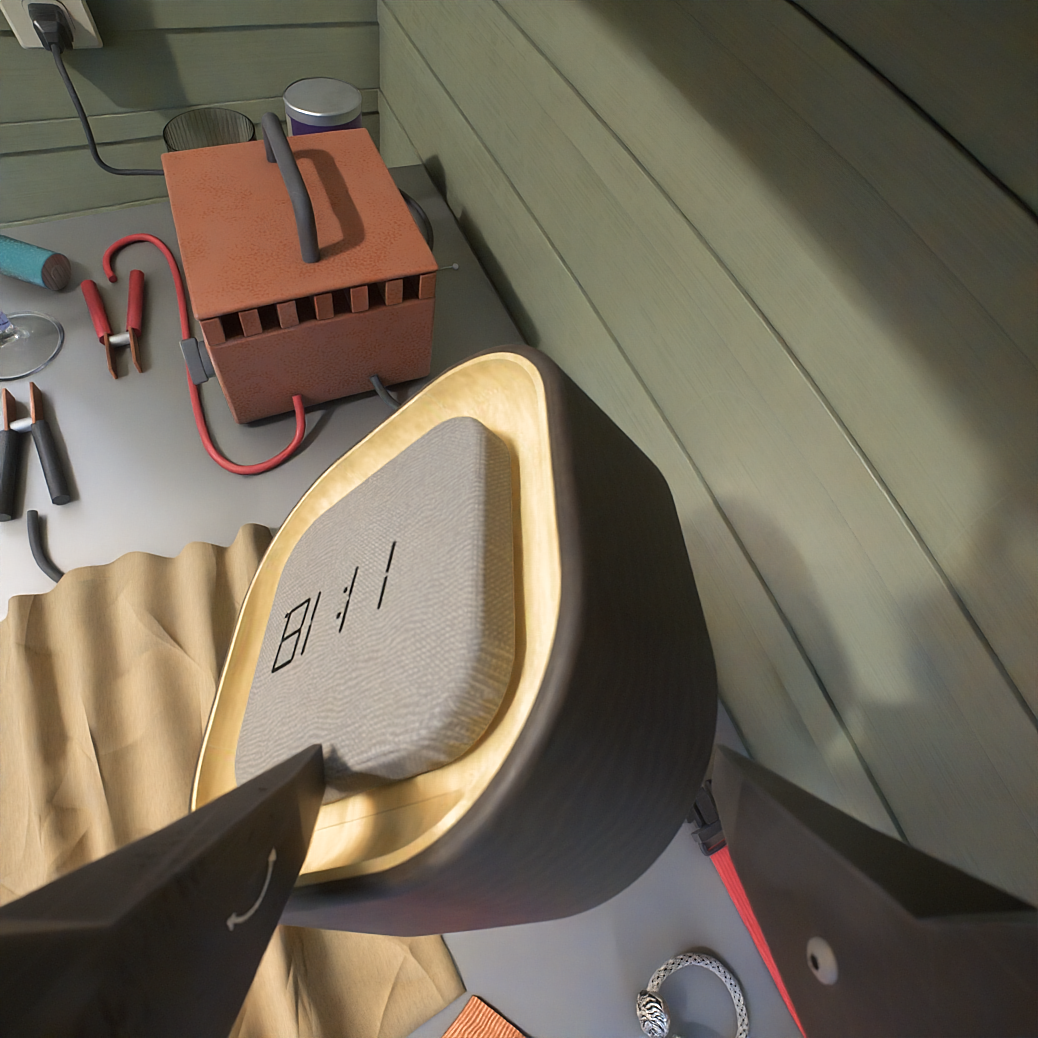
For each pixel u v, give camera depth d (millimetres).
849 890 72
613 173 357
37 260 447
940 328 212
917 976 60
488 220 552
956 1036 55
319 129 472
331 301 377
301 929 304
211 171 396
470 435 144
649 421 413
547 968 331
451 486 137
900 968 63
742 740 428
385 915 104
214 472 430
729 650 413
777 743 391
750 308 295
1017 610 216
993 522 216
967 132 180
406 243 395
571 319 472
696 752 111
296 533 205
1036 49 158
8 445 394
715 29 251
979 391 206
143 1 535
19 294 466
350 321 400
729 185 283
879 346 239
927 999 59
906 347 228
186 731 332
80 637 335
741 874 100
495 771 86
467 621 109
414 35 568
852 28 201
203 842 76
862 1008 69
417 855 87
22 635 327
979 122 176
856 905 70
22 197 637
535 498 139
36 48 509
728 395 337
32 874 295
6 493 380
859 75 202
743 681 408
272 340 383
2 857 299
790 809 88
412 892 87
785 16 219
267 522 422
